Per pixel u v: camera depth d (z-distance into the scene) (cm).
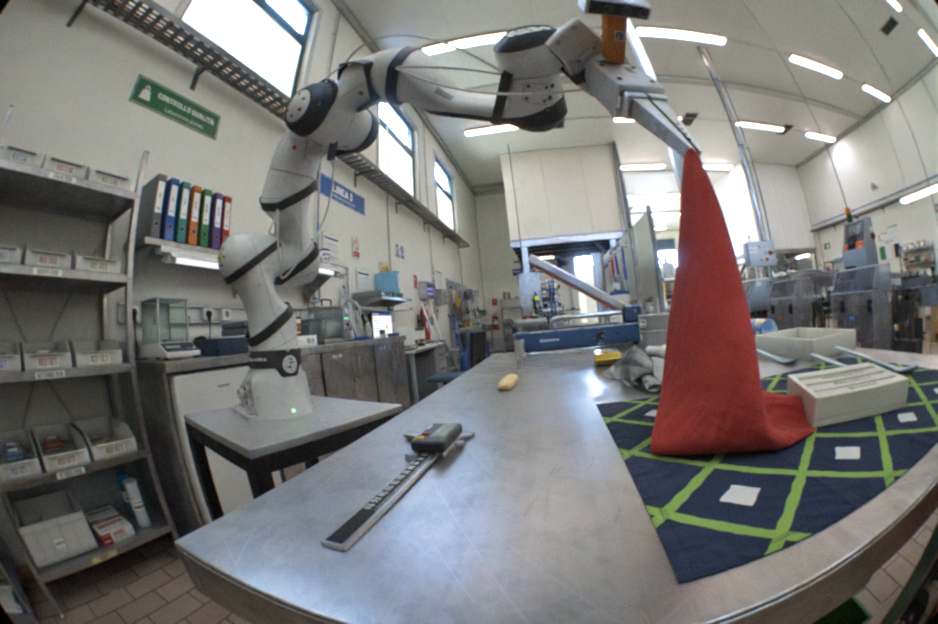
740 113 558.8
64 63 43.4
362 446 33.9
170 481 100.1
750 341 20.5
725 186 949.4
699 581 9.3
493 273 1121.1
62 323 77.8
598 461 25.3
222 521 16.0
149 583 64.5
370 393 264.8
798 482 12.8
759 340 56.0
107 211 98.7
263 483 45.5
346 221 362.0
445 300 666.5
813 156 646.3
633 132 727.3
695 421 21.6
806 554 7.3
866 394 15.1
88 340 93.4
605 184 803.5
